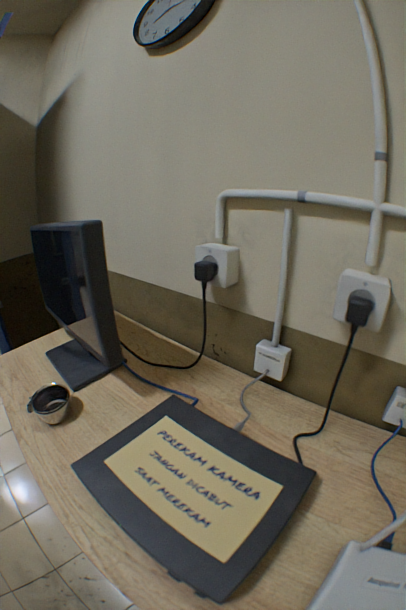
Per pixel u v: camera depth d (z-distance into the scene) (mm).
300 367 443
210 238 468
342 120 251
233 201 409
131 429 328
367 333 345
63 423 368
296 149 310
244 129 342
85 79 531
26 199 1072
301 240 363
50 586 339
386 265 296
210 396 465
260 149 343
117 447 295
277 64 255
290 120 294
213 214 444
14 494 680
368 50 159
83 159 665
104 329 367
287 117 294
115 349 394
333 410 427
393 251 283
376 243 282
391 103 196
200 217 465
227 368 546
